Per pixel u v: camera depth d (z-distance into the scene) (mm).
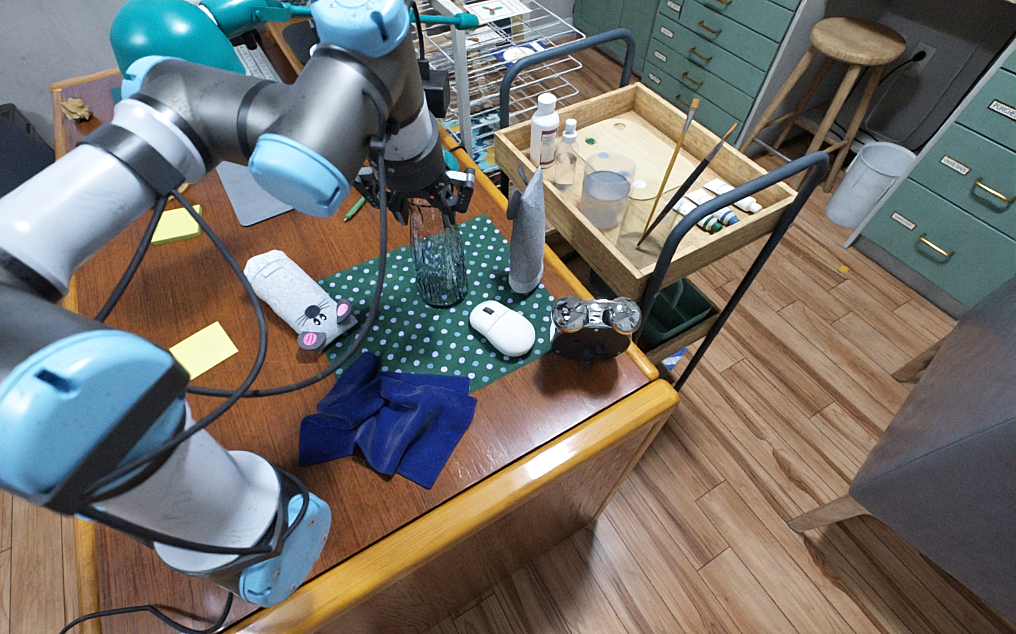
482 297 753
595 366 680
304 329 688
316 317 695
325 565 534
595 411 640
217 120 316
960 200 1421
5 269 248
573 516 973
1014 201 1316
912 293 1684
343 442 615
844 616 1126
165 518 288
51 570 1197
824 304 1659
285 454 609
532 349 696
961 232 1452
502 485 583
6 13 1635
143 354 214
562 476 608
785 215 774
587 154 924
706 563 1193
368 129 327
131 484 246
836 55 1502
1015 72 1211
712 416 1421
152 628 501
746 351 1551
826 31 1562
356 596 520
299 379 672
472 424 630
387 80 332
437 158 457
